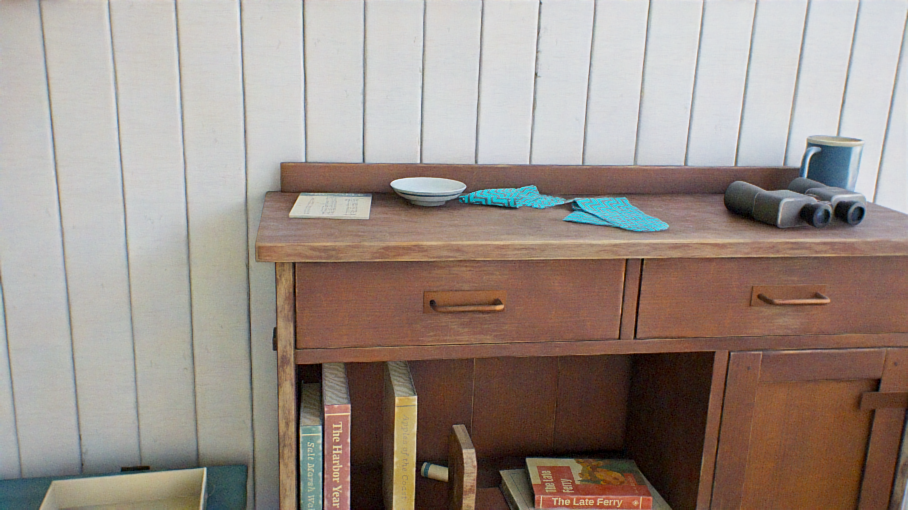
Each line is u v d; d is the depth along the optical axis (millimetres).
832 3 1375
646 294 1118
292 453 1089
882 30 1403
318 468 1116
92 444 1357
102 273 1288
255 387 1380
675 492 1295
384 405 1294
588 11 1309
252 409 1397
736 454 1212
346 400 1136
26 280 1272
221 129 1262
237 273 1324
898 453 1262
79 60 1203
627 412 1483
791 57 1388
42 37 1190
